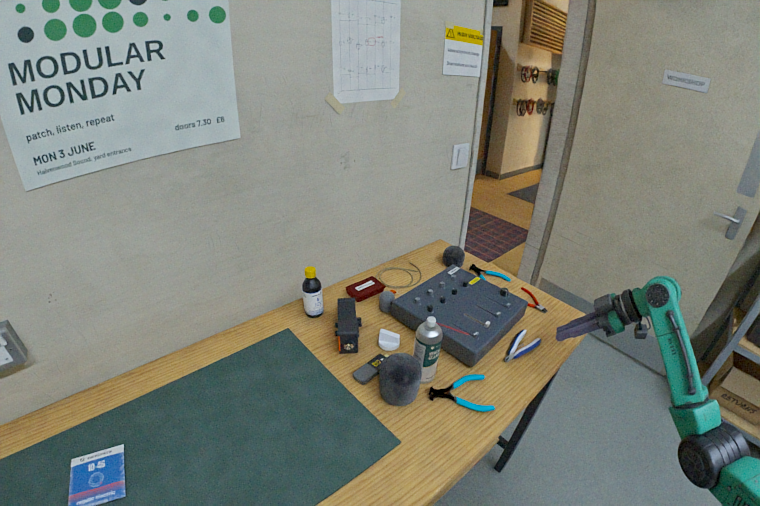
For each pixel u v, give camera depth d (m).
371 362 0.739
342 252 1.007
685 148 1.293
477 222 3.461
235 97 0.628
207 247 0.733
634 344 1.800
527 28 3.662
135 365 0.720
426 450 0.571
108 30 0.431
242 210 0.752
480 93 1.075
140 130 0.540
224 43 0.564
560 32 4.113
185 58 0.534
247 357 0.749
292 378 0.704
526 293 0.976
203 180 0.665
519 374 0.717
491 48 3.967
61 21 0.378
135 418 0.585
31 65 0.378
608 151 1.608
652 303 0.490
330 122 0.797
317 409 0.640
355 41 0.733
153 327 0.718
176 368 0.711
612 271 1.804
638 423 1.452
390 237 1.113
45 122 0.428
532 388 0.682
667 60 1.210
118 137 0.520
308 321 0.867
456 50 0.936
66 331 0.583
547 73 4.333
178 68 0.534
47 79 0.403
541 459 1.353
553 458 1.351
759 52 0.900
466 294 0.878
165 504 0.454
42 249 0.502
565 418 1.527
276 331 0.832
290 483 0.510
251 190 0.746
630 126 1.469
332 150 0.836
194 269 0.733
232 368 0.719
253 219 0.780
